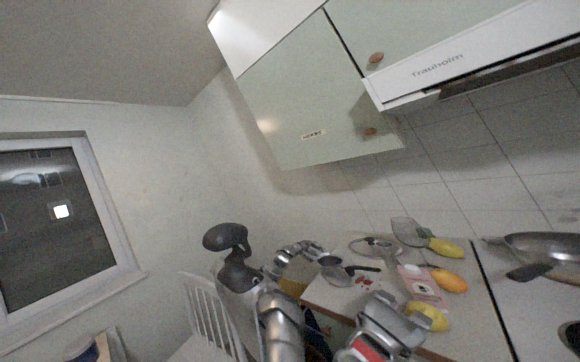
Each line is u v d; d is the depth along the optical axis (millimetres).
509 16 286
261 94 762
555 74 478
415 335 320
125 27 801
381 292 409
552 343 337
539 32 273
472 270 533
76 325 877
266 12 656
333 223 1030
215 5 808
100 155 1200
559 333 345
